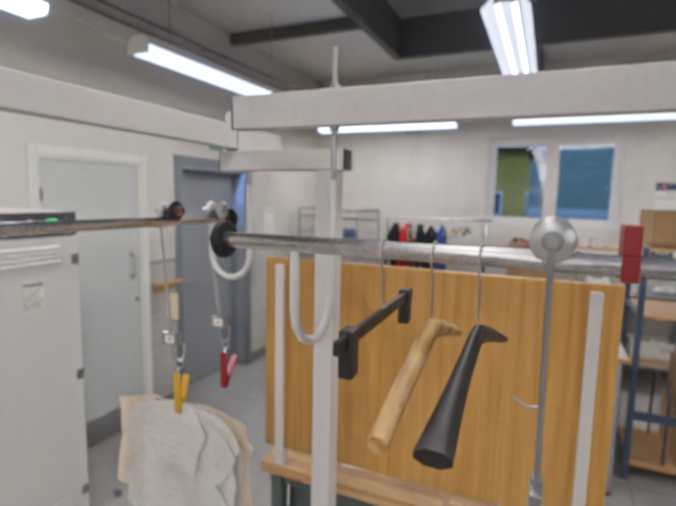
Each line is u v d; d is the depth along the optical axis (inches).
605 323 45.88
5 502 85.58
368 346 56.42
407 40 184.10
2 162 105.10
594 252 191.71
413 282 53.34
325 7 148.24
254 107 32.73
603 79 24.16
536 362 48.84
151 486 51.35
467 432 52.57
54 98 29.72
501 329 49.93
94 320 129.82
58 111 30.02
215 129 44.06
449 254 23.27
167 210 47.02
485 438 51.81
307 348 59.90
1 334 82.94
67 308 94.17
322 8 149.08
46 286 89.87
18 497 87.70
